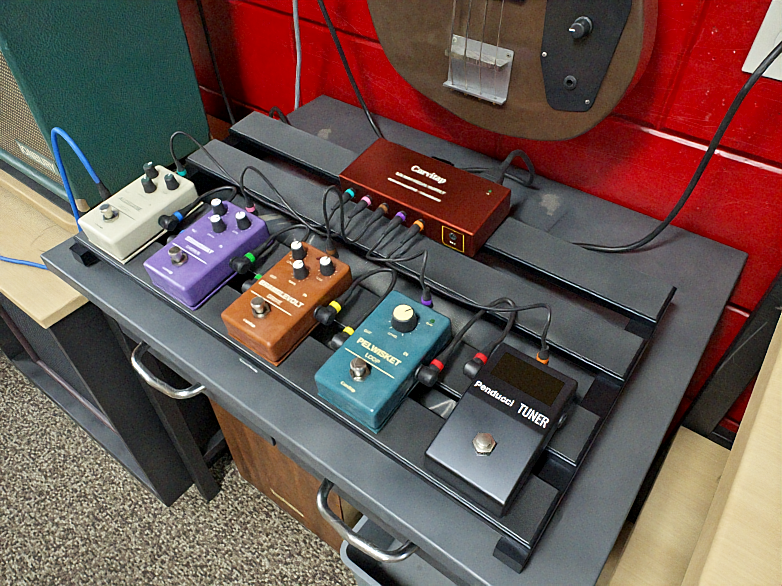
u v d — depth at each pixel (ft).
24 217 2.996
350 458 1.669
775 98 1.947
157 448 3.542
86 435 4.311
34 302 2.565
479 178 2.046
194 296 1.875
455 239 1.955
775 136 2.013
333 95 3.237
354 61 2.995
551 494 1.452
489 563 1.463
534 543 1.388
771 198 2.140
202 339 1.986
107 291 2.151
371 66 2.944
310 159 2.399
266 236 2.040
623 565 2.334
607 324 1.769
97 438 4.145
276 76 3.438
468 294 1.882
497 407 1.470
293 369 1.742
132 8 2.506
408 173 2.098
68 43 2.356
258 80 3.563
